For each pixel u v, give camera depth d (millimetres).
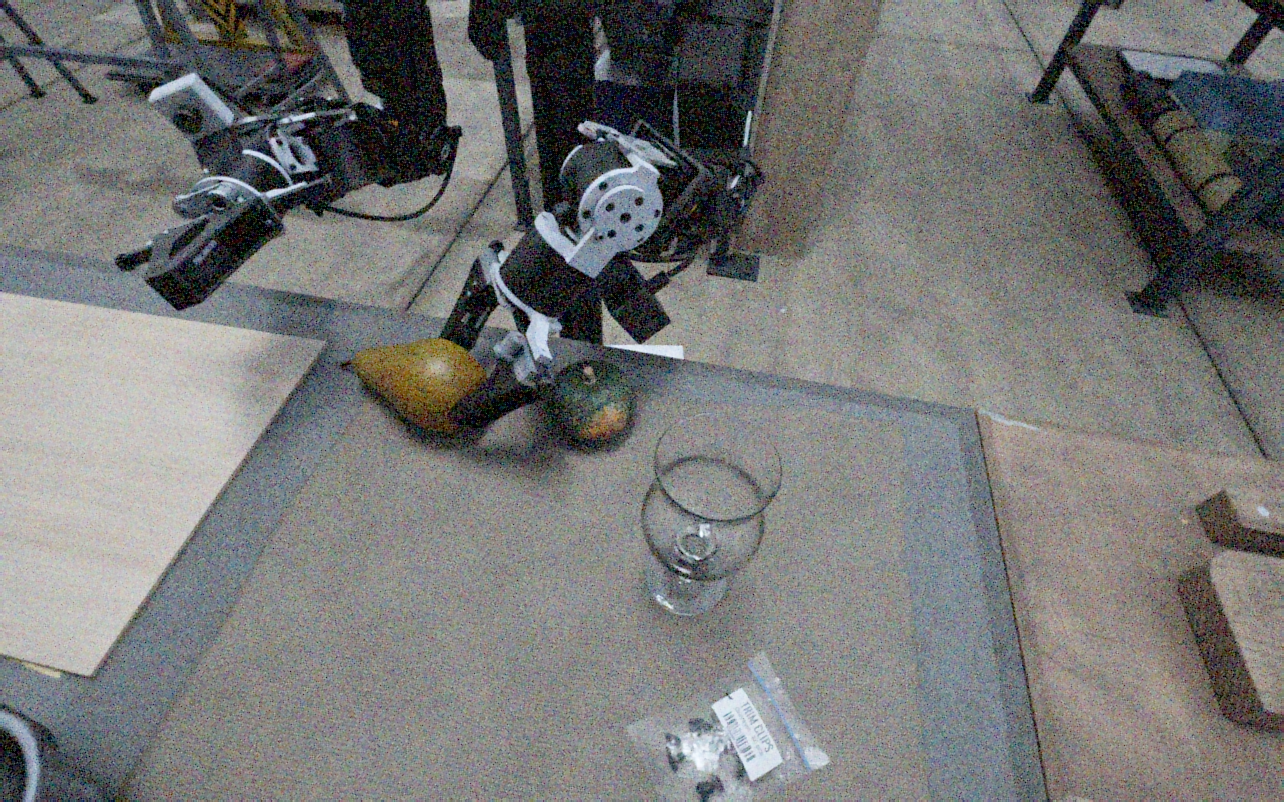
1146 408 1646
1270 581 372
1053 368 1739
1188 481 455
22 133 2548
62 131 2561
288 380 498
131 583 384
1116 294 1964
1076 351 1787
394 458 455
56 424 464
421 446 463
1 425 463
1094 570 407
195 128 401
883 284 1973
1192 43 3510
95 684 350
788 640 372
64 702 343
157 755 325
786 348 1772
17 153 2438
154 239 387
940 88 2983
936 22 3606
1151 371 1739
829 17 1452
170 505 421
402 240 2082
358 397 495
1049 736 340
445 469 450
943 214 2248
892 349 1778
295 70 2714
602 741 336
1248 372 1744
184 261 342
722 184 492
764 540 417
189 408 477
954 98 2911
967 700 353
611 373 452
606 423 437
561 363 523
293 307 564
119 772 321
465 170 2388
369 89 578
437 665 358
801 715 345
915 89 2967
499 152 2484
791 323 1843
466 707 345
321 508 427
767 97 1639
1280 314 1918
